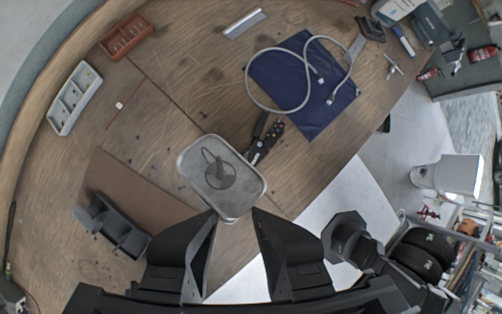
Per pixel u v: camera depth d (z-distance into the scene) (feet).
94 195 0.924
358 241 1.515
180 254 0.216
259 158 1.075
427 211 5.341
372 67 1.109
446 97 3.804
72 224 0.968
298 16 0.948
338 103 1.121
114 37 0.759
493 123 6.527
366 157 4.492
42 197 0.872
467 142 5.608
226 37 0.924
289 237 0.262
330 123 1.144
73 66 0.718
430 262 3.365
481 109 5.719
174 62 0.910
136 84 0.895
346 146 1.193
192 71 0.944
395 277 0.882
